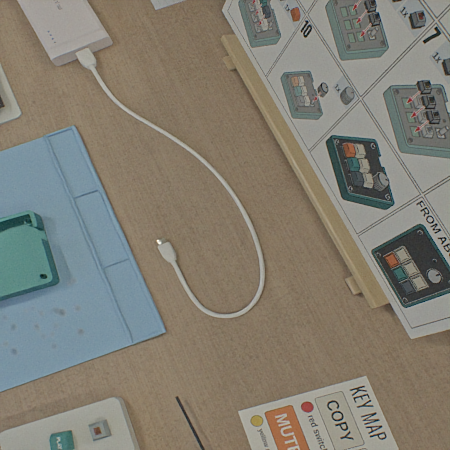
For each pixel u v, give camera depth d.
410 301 0.412
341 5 0.390
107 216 0.490
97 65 0.544
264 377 0.437
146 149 0.510
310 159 0.474
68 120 0.527
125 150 0.512
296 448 0.418
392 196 0.398
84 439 0.422
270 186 0.488
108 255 0.478
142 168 0.504
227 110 0.516
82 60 0.534
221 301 0.459
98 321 0.460
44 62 0.551
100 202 0.494
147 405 0.438
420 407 0.420
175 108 0.521
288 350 0.442
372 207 0.420
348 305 0.449
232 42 0.518
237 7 0.509
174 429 0.430
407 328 0.423
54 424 0.428
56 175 0.507
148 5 0.562
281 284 0.459
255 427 0.425
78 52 0.537
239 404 0.432
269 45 0.481
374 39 0.371
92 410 0.428
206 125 0.513
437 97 0.339
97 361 0.452
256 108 0.514
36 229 0.487
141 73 0.537
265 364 0.440
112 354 0.453
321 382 0.432
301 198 0.482
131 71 0.539
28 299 0.471
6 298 0.469
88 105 0.531
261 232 0.475
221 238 0.476
